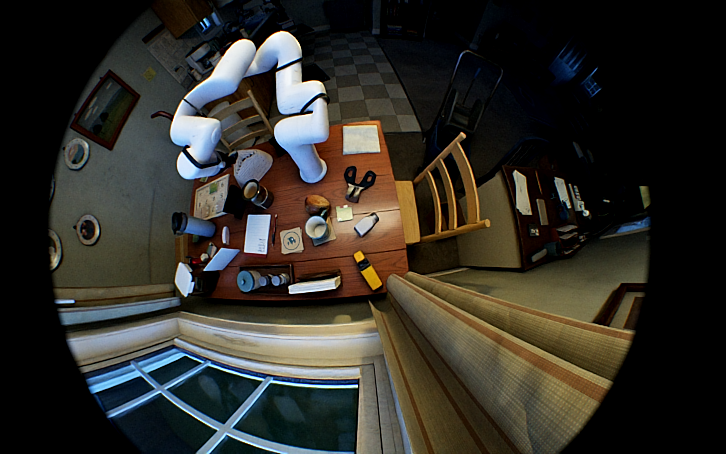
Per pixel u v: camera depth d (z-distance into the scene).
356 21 1.781
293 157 0.552
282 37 0.266
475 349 0.080
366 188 0.705
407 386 0.154
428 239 0.879
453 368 0.094
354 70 1.759
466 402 0.072
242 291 0.653
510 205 0.687
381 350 0.421
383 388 0.271
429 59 1.756
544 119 1.484
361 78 1.719
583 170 0.763
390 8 1.277
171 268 0.865
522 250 0.607
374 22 1.699
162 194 0.813
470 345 0.087
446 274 1.206
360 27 1.954
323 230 0.681
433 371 0.148
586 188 0.780
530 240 0.604
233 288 0.684
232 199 0.637
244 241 0.712
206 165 0.300
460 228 0.615
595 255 0.286
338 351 0.429
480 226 0.502
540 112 1.510
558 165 1.189
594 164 0.697
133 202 0.551
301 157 0.549
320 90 0.384
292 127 0.425
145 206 0.658
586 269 0.258
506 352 0.057
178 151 0.930
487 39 1.396
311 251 0.683
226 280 0.692
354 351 0.426
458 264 1.330
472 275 0.940
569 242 0.506
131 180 0.517
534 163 1.396
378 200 0.694
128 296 0.272
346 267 0.665
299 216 0.708
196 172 0.281
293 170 0.743
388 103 1.621
